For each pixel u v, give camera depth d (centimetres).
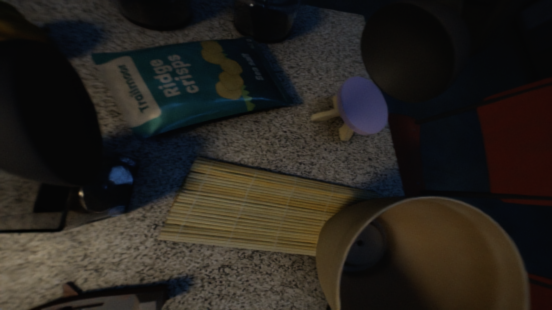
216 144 22.5
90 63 21.1
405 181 62.5
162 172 20.5
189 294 18.8
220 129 22.9
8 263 16.3
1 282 15.9
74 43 21.1
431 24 5.4
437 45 5.9
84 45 21.3
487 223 15.1
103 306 16.3
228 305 19.4
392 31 6.3
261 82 21.8
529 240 130.9
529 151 43.0
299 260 21.9
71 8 21.8
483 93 152.6
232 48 21.7
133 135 20.6
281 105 23.2
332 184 24.1
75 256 17.4
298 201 22.6
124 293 17.0
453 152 131.5
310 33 29.3
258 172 22.1
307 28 29.4
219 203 20.5
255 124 24.1
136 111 18.8
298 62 27.6
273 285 20.7
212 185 20.7
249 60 22.0
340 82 28.7
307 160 24.8
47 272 16.7
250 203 21.3
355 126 20.8
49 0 21.5
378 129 21.3
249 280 20.3
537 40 166.6
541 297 39.5
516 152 44.9
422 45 6.3
